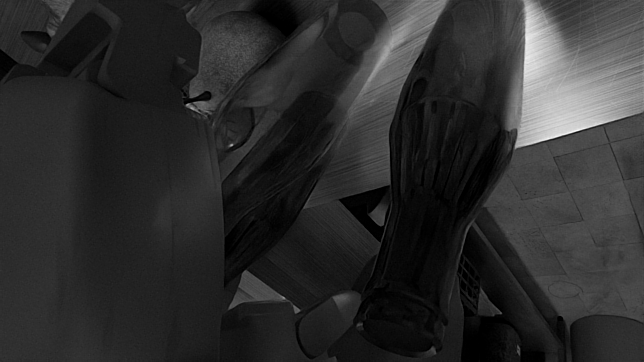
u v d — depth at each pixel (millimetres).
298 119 368
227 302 359
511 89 282
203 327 70
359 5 268
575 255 1745
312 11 281
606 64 249
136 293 60
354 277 962
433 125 327
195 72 104
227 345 95
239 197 508
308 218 887
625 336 1921
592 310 2036
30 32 360
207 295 72
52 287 53
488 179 580
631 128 1213
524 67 267
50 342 51
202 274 72
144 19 93
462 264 1606
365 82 314
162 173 71
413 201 572
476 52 269
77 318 53
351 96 329
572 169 1396
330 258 912
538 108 287
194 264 70
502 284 1725
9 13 375
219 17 259
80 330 53
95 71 76
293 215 853
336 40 293
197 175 79
